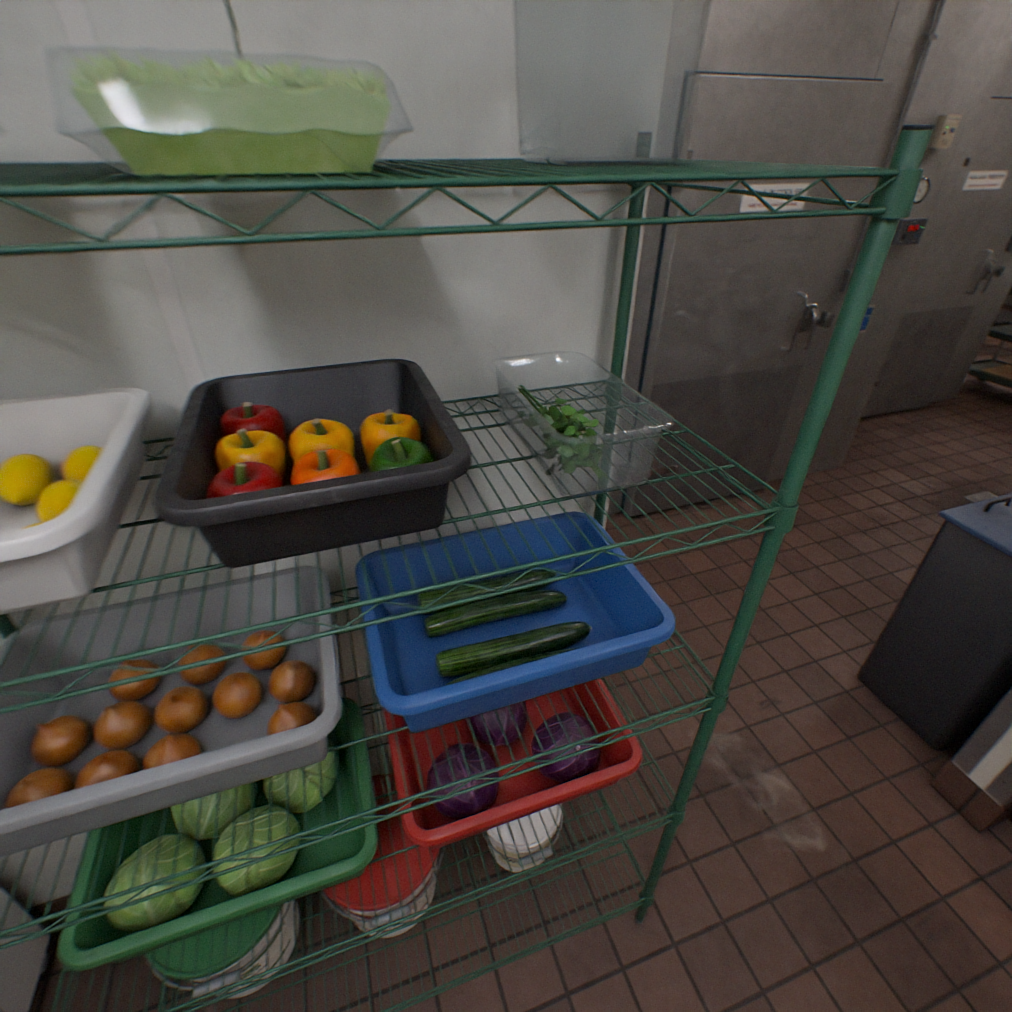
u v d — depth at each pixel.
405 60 0.745
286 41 0.696
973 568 1.703
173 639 0.983
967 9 2.273
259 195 0.772
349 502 0.589
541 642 0.979
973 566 1.702
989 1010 1.361
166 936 0.877
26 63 0.633
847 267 2.782
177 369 0.856
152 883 0.701
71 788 0.773
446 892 1.574
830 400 0.630
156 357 0.838
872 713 2.068
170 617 0.965
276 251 0.815
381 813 1.320
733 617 2.485
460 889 1.581
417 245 0.874
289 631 1.049
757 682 2.186
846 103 2.233
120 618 0.937
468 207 0.398
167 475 0.566
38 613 0.996
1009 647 1.648
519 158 0.829
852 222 2.647
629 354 2.633
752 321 2.666
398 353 0.957
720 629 2.424
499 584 1.100
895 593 2.617
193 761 0.703
